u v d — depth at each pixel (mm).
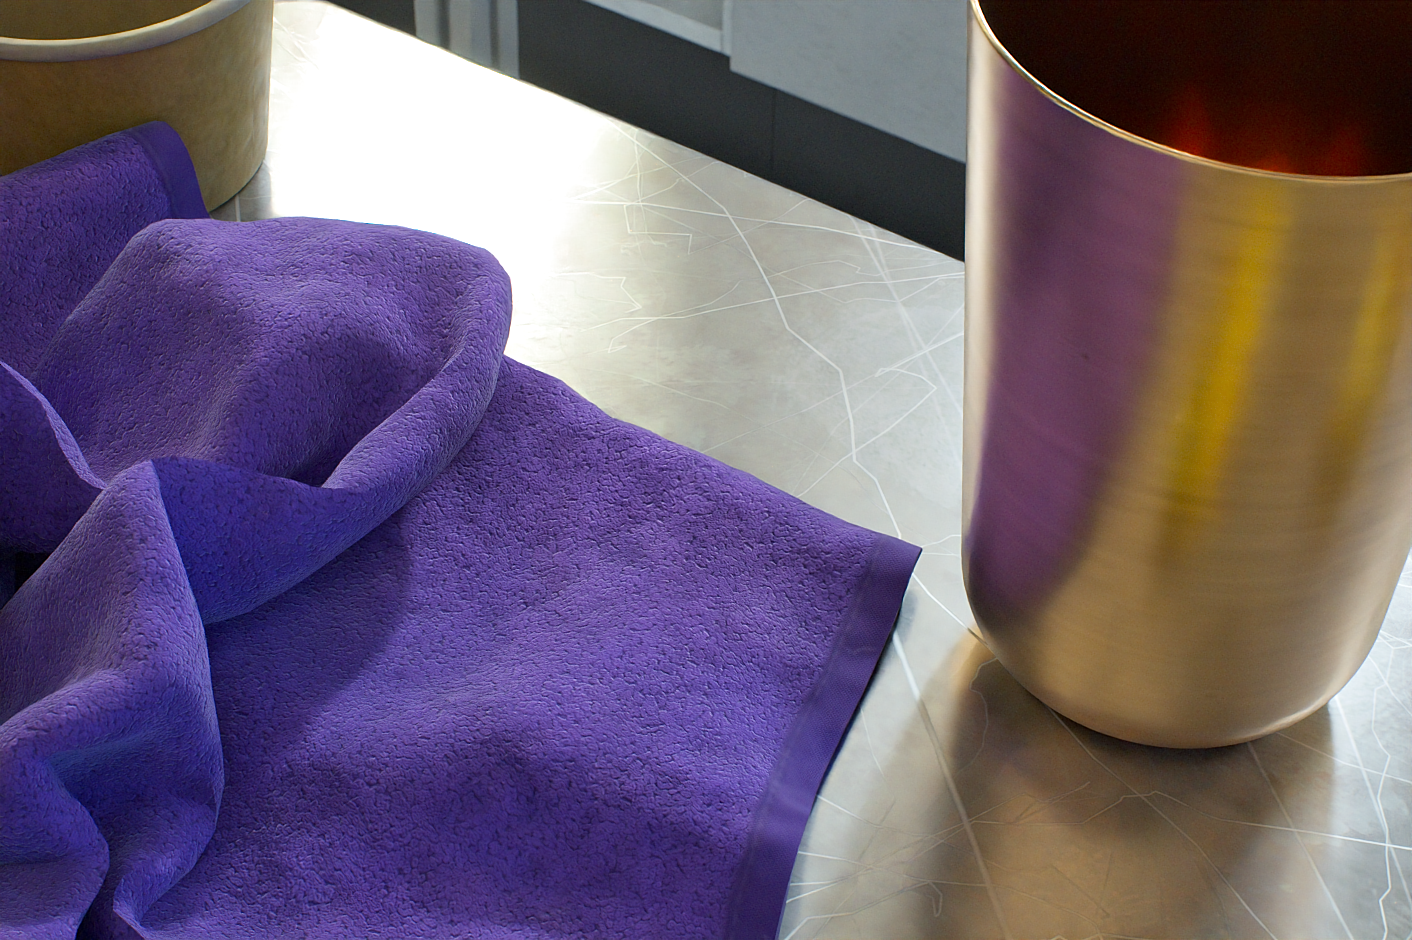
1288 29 368
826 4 1789
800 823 362
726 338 454
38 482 383
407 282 410
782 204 483
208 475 367
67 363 420
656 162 492
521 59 2096
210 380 399
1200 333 316
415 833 362
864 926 360
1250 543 340
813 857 369
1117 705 368
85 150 443
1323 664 365
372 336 400
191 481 366
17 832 337
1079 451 340
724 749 371
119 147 445
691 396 442
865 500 424
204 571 374
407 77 512
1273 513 336
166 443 402
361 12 2181
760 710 381
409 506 409
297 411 393
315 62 516
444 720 370
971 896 364
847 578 400
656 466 412
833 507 423
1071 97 371
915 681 395
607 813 361
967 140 339
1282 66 372
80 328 420
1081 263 319
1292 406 322
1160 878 367
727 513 406
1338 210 299
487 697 374
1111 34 368
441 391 394
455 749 366
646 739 368
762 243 474
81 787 358
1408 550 365
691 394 443
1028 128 314
